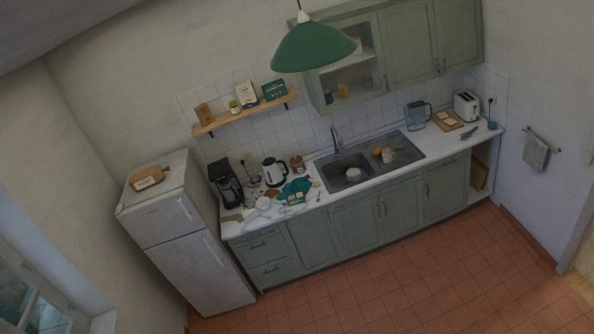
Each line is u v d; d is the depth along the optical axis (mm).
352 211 2615
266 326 2714
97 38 1997
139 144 2511
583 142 1645
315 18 2051
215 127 2370
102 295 1892
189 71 2301
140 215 2121
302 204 2482
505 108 2375
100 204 2265
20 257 1525
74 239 1806
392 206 2691
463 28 2233
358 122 2843
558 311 1951
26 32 379
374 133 2921
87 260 1861
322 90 2287
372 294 2687
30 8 243
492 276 2424
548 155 2027
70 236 1776
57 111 2022
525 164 2345
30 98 1733
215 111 2510
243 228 2450
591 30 1345
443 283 2548
